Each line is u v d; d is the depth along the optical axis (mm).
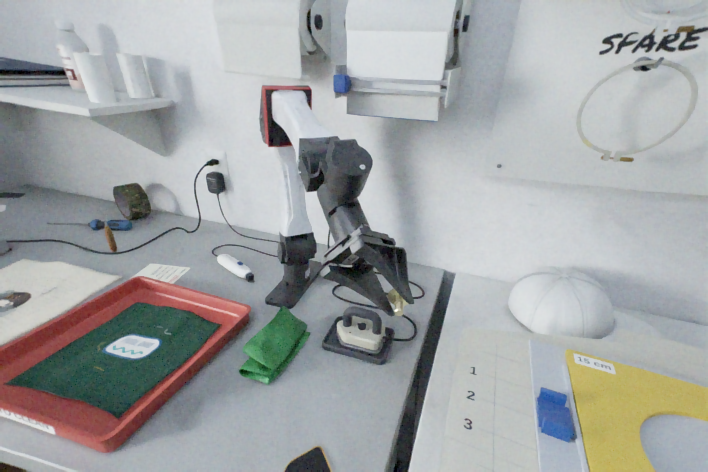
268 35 827
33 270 982
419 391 1262
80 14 1114
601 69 752
